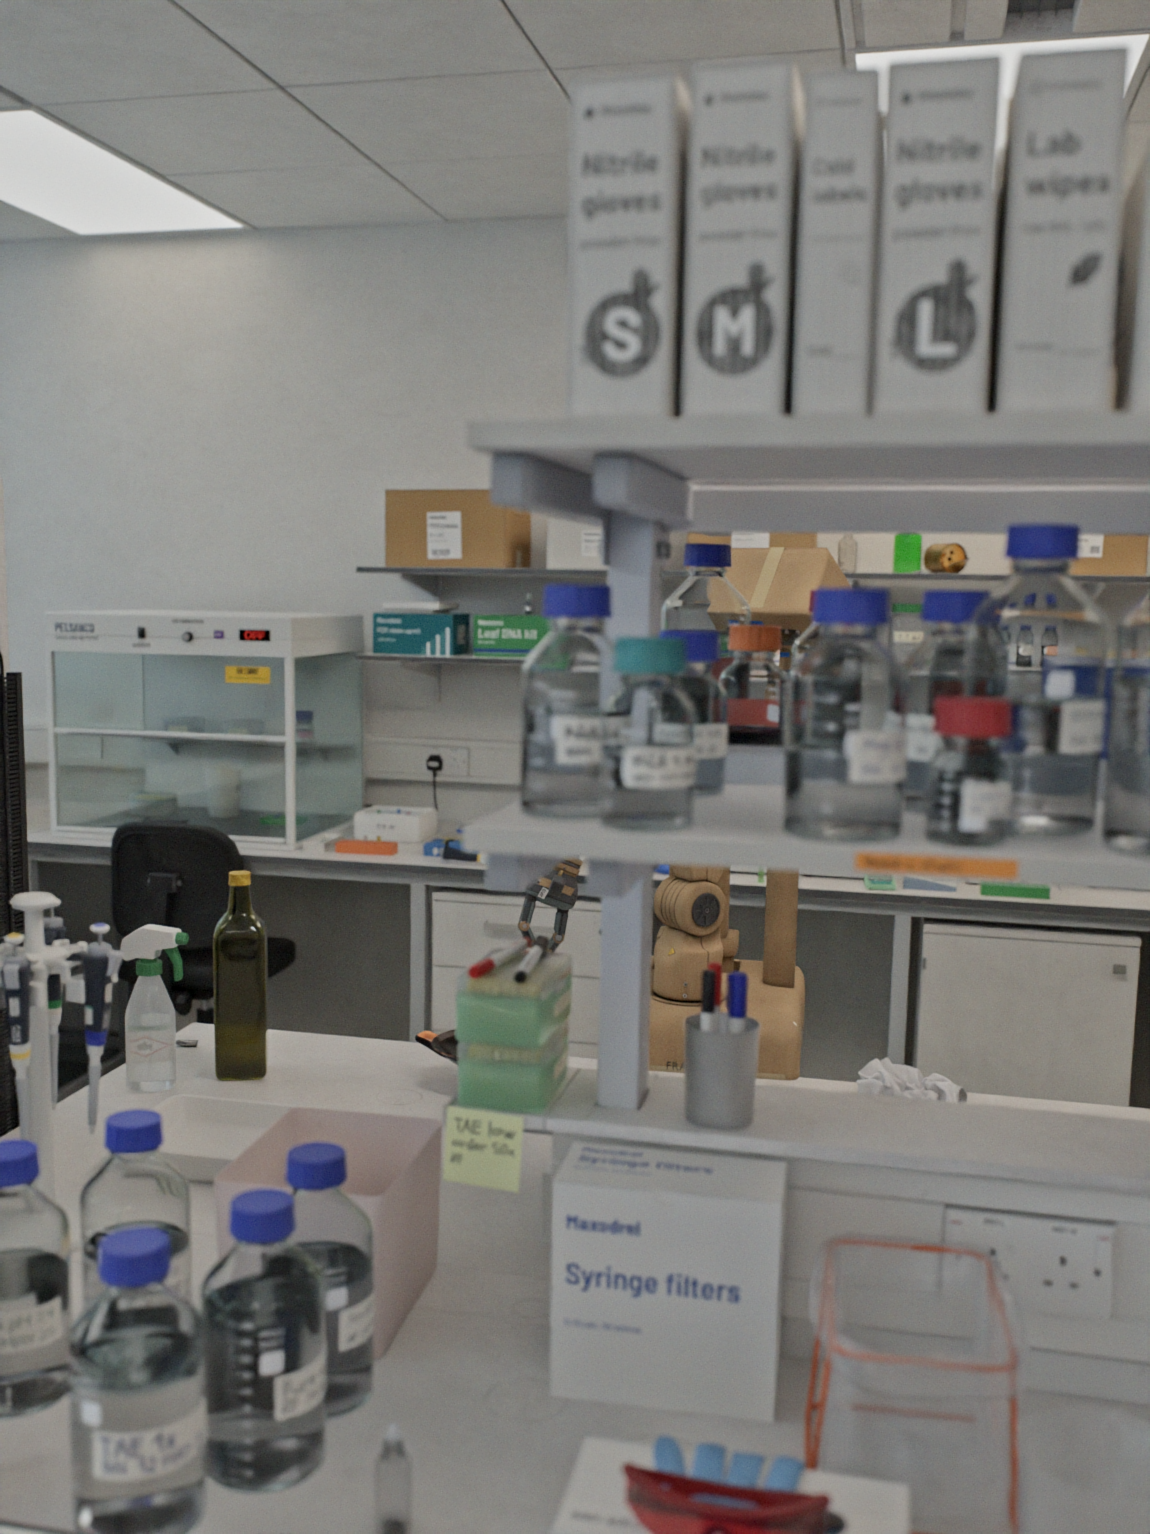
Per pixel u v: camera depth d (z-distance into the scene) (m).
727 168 1.027
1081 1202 1.349
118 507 4.837
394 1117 1.606
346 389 4.600
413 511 4.262
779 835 1.095
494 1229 1.713
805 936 4.461
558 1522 1.072
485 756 4.586
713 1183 1.332
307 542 4.696
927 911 3.673
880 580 4.226
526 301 4.430
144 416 4.773
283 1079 2.222
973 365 1.001
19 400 4.871
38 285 4.802
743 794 1.313
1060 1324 1.368
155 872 4.028
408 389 4.553
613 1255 1.333
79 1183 1.828
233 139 3.657
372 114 3.446
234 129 3.575
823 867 1.056
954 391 1.006
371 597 4.669
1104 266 0.978
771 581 2.305
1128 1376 1.360
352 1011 4.853
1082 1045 3.627
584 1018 3.927
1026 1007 3.648
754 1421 1.324
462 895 3.962
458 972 3.996
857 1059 4.472
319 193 4.149
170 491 4.786
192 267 4.668
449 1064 2.302
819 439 1.019
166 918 4.015
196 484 4.761
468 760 4.598
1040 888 3.613
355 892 4.795
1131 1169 1.324
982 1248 1.368
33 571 4.941
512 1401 1.352
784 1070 2.247
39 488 4.896
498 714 4.620
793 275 1.077
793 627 2.293
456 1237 1.691
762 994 2.401
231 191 4.140
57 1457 1.257
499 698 4.612
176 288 4.690
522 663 4.189
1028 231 0.986
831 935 4.442
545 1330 1.482
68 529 4.890
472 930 3.970
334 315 4.578
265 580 4.747
